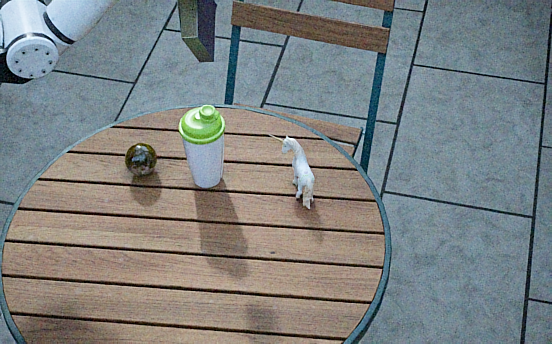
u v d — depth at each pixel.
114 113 3.245
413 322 2.644
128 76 3.373
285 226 1.936
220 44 3.481
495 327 2.628
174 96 3.296
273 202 1.976
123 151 2.086
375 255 1.875
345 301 1.812
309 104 3.255
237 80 3.346
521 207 2.919
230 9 3.622
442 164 3.049
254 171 2.036
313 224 1.933
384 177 3.019
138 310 1.800
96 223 1.948
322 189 1.997
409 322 2.644
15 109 3.270
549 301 2.683
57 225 1.947
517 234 2.849
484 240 2.835
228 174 2.032
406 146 3.107
